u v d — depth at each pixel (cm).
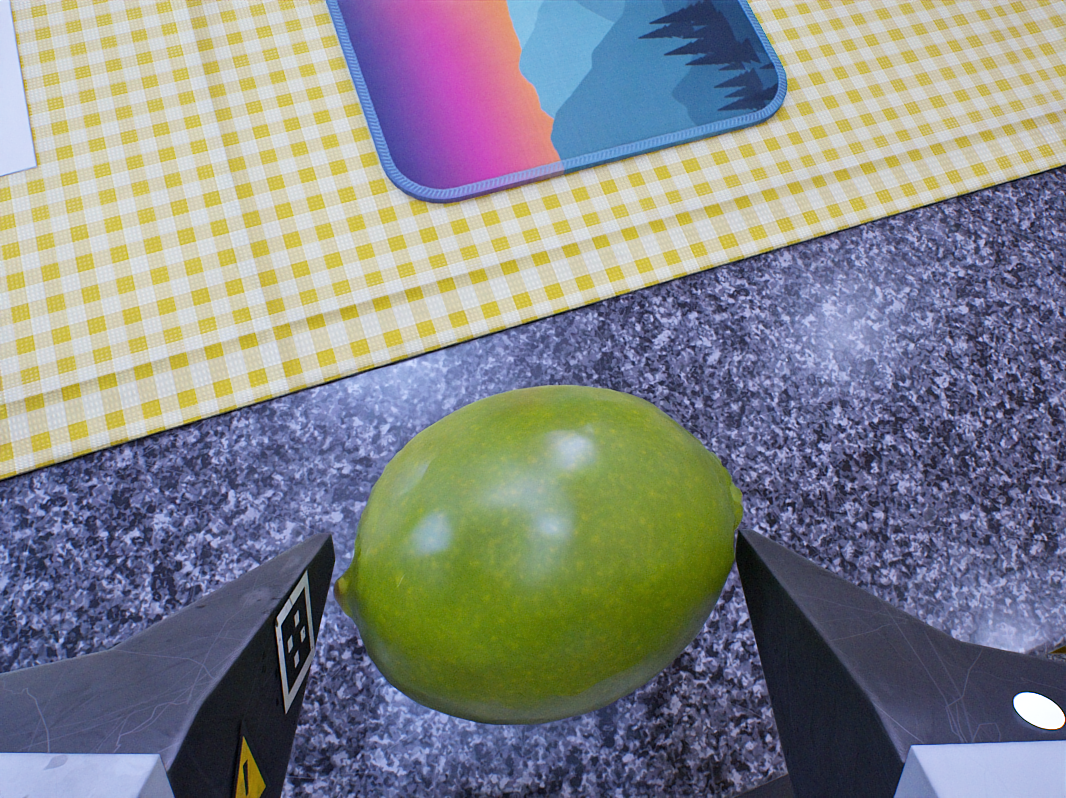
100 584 20.1
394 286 23.5
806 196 25.8
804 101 27.2
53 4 25.8
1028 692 8.0
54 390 21.5
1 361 21.6
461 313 23.4
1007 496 23.2
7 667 19.3
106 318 22.3
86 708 7.9
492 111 25.5
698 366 23.7
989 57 28.7
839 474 22.9
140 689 8.2
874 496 22.8
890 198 26.1
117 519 20.7
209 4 26.3
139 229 23.4
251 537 20.9
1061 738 7.5
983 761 7.0
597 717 20.2
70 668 8.6
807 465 22.9
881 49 28.4
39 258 22.8
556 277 24.0
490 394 22.8
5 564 20.1
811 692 9.7
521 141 25.2
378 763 19.4
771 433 23.2
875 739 7.9
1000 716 7.7
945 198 26.4
